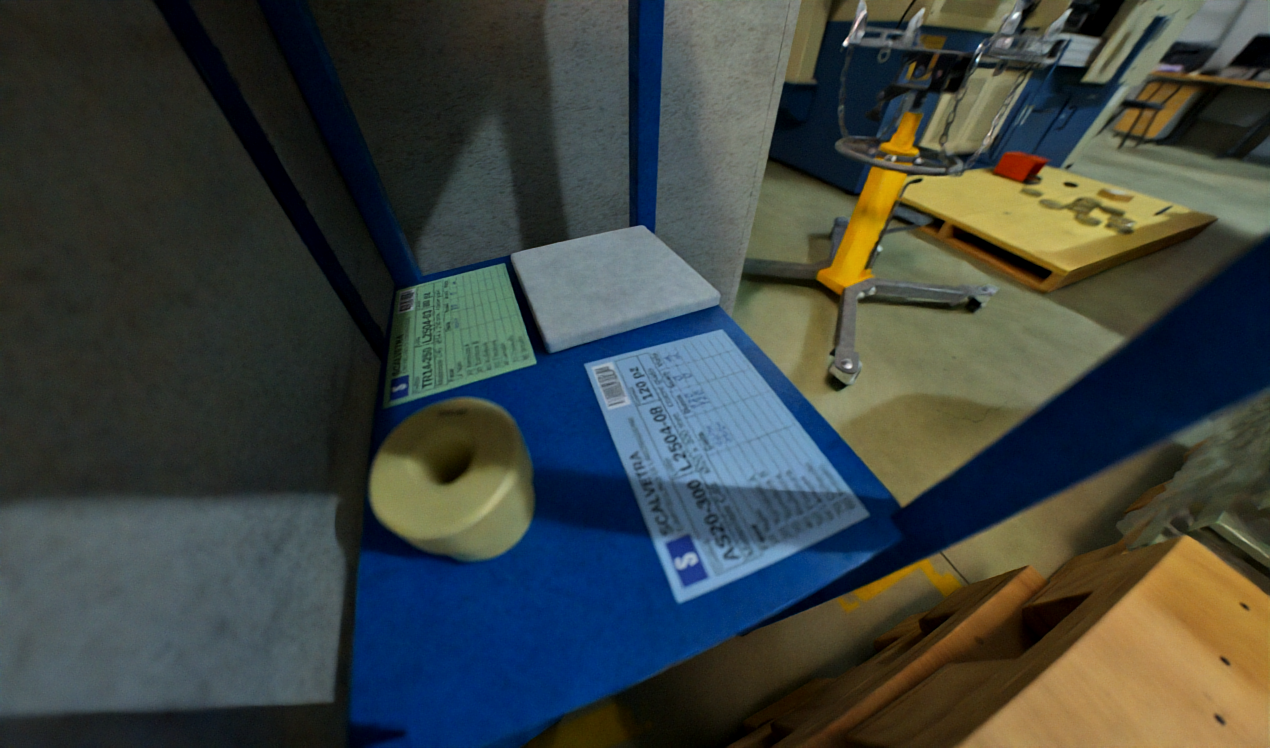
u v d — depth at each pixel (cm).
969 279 134.1
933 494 19.0
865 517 22.5
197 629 13.1
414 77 38.1
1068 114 208.8
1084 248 128.1
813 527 22.2
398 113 40.0
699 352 34.1
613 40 42.3
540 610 19.7
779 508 23.3
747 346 34.7
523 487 19.7
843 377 87.1
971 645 32.8
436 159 45.1
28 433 9.6
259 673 15.1
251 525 17.6
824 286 130.9
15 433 9.3
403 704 16.4
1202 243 161.1
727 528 22.6
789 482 24.5
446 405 21.5
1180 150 342.4
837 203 190.7
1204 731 17.9
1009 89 176.5
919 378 96.9
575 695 16.8
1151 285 130.4
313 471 24.3
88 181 13.0
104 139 14.0
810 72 190.2
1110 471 73.0
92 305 12.4
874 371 99.5
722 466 25.7
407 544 22.4
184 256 17.4
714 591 20.1
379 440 28.3
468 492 17.5
